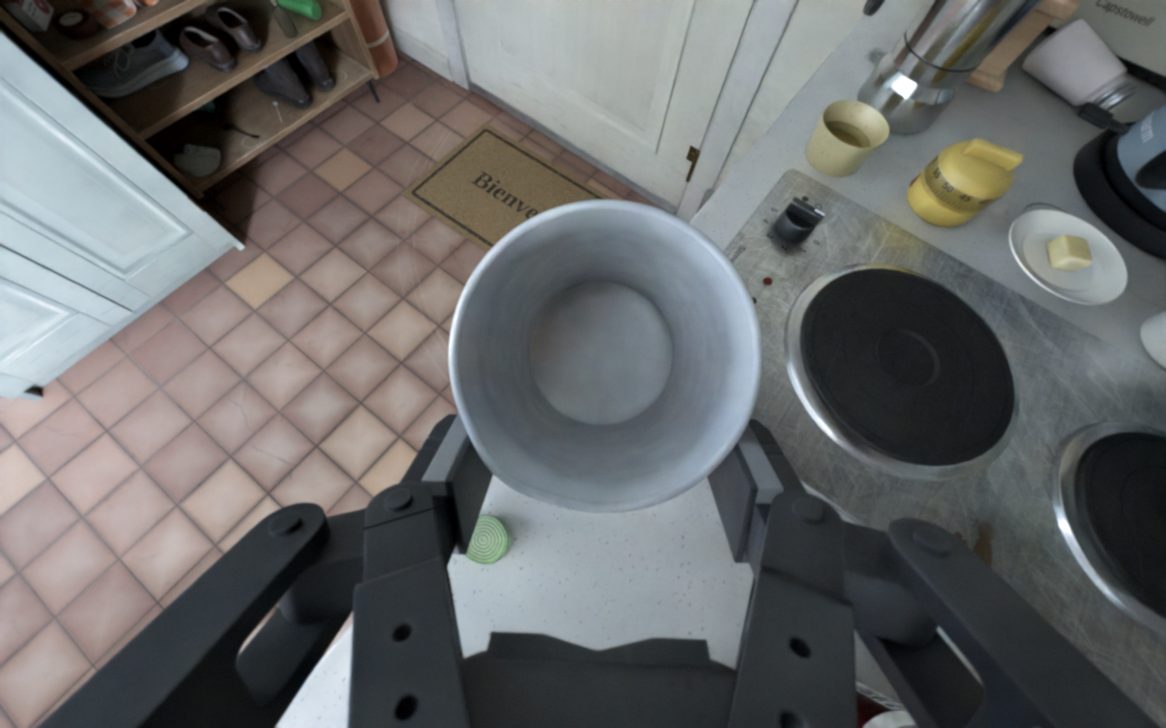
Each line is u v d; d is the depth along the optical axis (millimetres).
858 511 324
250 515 1120
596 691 54
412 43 1733
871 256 414
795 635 54
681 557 309
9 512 1095
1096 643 299
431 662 52
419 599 59
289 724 263
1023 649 57
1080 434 350
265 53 1297
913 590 69
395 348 1313
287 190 1515
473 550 286
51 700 960
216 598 65
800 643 54
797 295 393
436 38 1643
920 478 331
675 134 1297
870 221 430
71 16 1003
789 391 357
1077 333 393
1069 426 358
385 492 85
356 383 1266
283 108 1485
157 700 53
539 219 98
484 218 1505
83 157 978
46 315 1092
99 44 1009
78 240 1057
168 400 1220
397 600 59
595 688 54
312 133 1619
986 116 504
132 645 59
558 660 58
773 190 439
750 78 1028
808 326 368
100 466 1146
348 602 81
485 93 1700
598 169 1624
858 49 539
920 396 349
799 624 55
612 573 303
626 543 311
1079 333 393
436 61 1724
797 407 352
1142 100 529
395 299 1376
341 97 1539
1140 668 294
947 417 343
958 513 327
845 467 336
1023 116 507
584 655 59
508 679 55
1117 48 528
